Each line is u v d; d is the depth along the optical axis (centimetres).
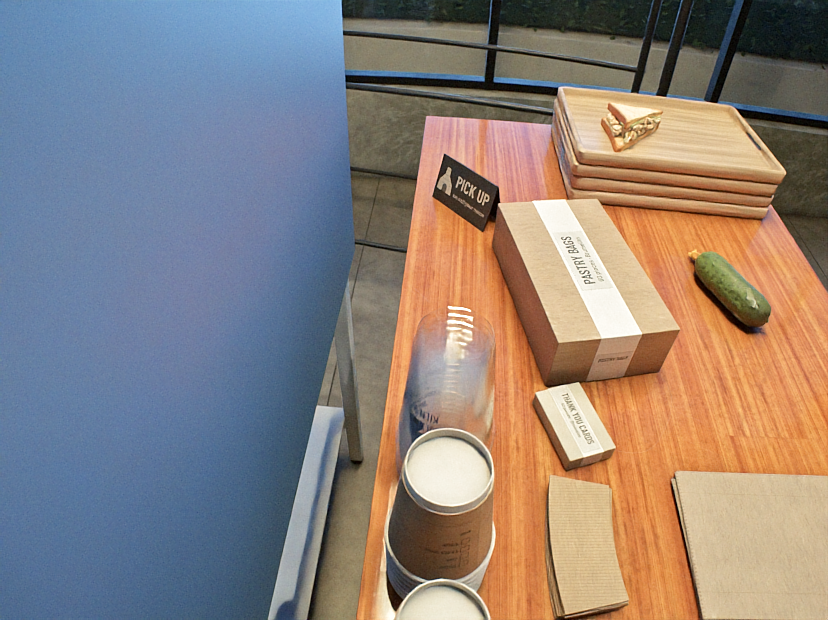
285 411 66.6
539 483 54.9
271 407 60.6
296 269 67.3
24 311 21.7
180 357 37.5
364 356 191.0
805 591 45.2
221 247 43.5
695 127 96.0
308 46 63.0
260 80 48.4
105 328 28.1
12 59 19.4
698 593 45.6
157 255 33.2
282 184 58.5
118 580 29.8
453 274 77.1
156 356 34.0
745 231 86.6
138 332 31.6
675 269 79.0
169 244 34.7
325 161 78.0
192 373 39.6
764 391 63.1
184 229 36.7
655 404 61.9
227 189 43.6
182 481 38.6
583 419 57.9
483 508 36.1
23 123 20.5
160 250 33.6
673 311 72.7
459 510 34.7
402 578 43.3
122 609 30.2
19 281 21.2
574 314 61.3
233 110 43.0
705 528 50.0
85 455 26.6
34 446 22.6
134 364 31.3
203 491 42.5
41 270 22.6
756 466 55.8
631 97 101.1
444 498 35.7
